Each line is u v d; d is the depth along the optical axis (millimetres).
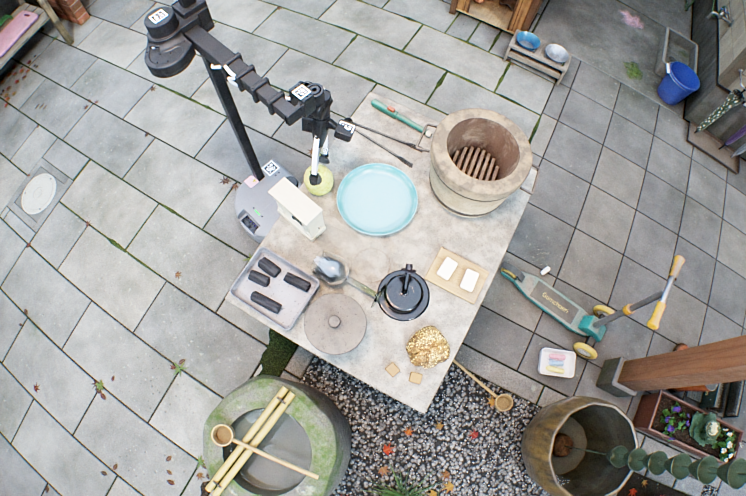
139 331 1798
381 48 2425
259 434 1152
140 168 2094
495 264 1256
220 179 2079
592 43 2553
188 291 1878
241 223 1884
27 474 1507
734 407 1631
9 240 1920
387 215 1290
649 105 2388
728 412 1654
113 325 1801
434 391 1123
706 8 2536
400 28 2496
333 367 1792
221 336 1812
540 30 2560
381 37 2461
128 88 2287
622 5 2751
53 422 1614
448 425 1720
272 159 1950
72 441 1593
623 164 2211
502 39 2504
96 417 1645
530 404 1757
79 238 1944
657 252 2029
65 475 1531
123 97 2263
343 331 1019
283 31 2460
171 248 1946
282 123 2216
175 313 1837
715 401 1633
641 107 2376
